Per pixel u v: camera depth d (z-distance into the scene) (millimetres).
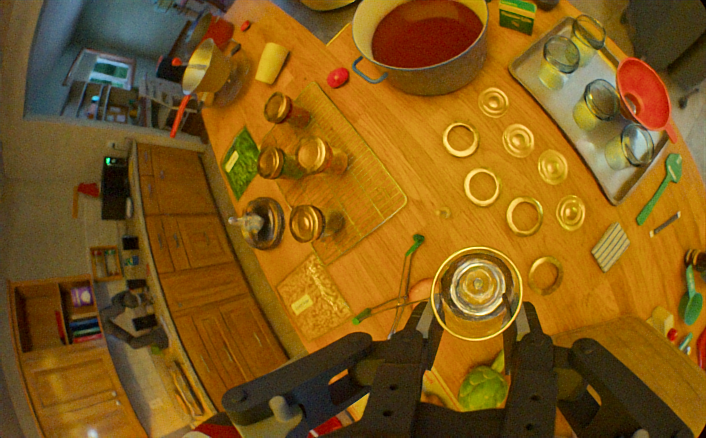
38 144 872
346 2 505
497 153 395
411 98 472
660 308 185
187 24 3351
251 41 744
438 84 387
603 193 288
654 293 208
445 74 353
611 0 533
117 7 1975
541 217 346
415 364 62
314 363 74
